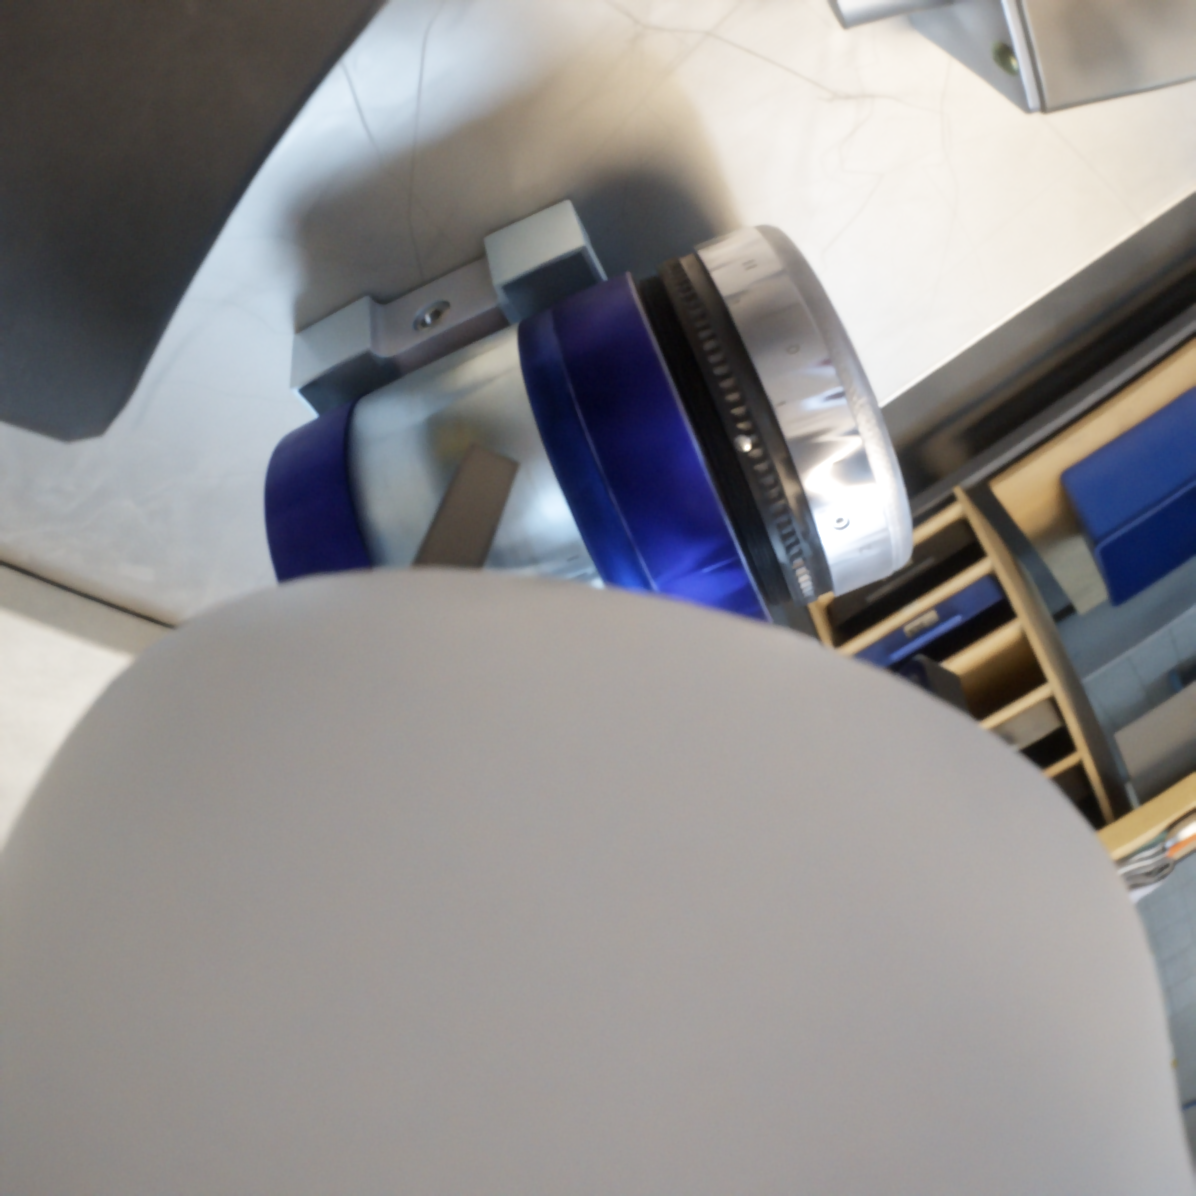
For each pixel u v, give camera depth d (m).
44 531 0.135
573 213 0.109
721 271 0.088
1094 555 1.478
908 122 0.108
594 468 0.087
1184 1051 3.668
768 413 0.084
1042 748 1.463
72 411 0.054
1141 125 0.107
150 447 0.128
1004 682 1.481
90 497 0.133
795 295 0.084
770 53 0.096
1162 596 2.499
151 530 0.143
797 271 0.085
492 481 0.063
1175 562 1.492
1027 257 0.132
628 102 0.100
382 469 0.092
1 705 0.154
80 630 0.146
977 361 1.455
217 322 0.113
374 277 0.115
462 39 0.088
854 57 0.098
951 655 1.609
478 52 0.090
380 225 0.108
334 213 0.105
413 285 0.117
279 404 0.129
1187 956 3.945
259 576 0.160
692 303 0.088
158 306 0.051
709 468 0.087
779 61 0.098
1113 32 0.066
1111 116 0.106
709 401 0.086
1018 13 0.066
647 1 0.088
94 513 0.136
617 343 0.088
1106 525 1.339
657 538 0.088
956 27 0.080
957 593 1.412
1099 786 1.126
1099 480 1.374
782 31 0.094
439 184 0.105
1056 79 0.072
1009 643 1.348
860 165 0.114
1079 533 1.627
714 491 0.086
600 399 0.087
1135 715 3.510
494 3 0.085
